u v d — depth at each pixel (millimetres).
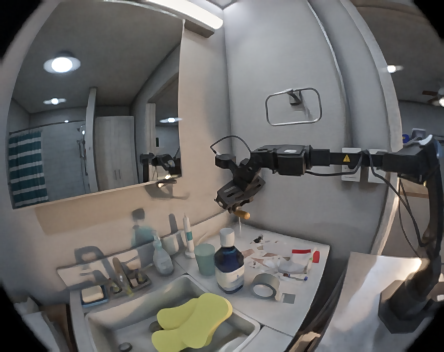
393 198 291
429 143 58
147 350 153
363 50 260
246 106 698
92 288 224
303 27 391
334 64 373
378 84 272
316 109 479
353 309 154
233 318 281
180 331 215
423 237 544
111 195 376
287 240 596
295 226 610
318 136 496
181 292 403
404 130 1407
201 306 277
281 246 555
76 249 257
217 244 619
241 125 738
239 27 609
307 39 406
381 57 209
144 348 156
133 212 435
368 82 301
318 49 393
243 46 629
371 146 354
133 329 217
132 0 202
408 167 93
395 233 666
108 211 366
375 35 416
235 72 702
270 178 672
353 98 365
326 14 285
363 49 257
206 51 609
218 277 351
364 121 356
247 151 738
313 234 550
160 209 516
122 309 230
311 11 323
